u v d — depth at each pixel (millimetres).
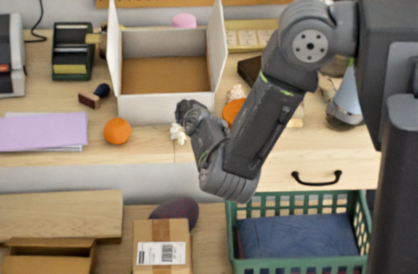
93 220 2847
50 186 2993
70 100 2368
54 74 2424
